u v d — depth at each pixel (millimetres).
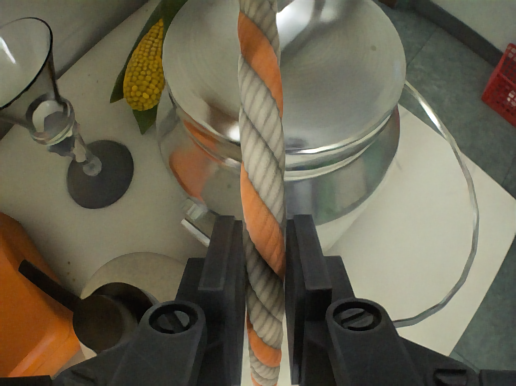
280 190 100
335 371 61
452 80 1412
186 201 183
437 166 320
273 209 100
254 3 102
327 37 138
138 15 377
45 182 318
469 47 1466
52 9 300
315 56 136
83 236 303
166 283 163
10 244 242
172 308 75
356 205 177
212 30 142
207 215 185
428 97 1382
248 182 100
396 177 317
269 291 106
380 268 294
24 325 216
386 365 57
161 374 57
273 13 104
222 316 78
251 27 101
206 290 75
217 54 138
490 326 1109
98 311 116
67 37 340
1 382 58
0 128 336
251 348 123
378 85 135
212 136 136
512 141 1327
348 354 60
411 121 334
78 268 294
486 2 1229
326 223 177
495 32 1308
